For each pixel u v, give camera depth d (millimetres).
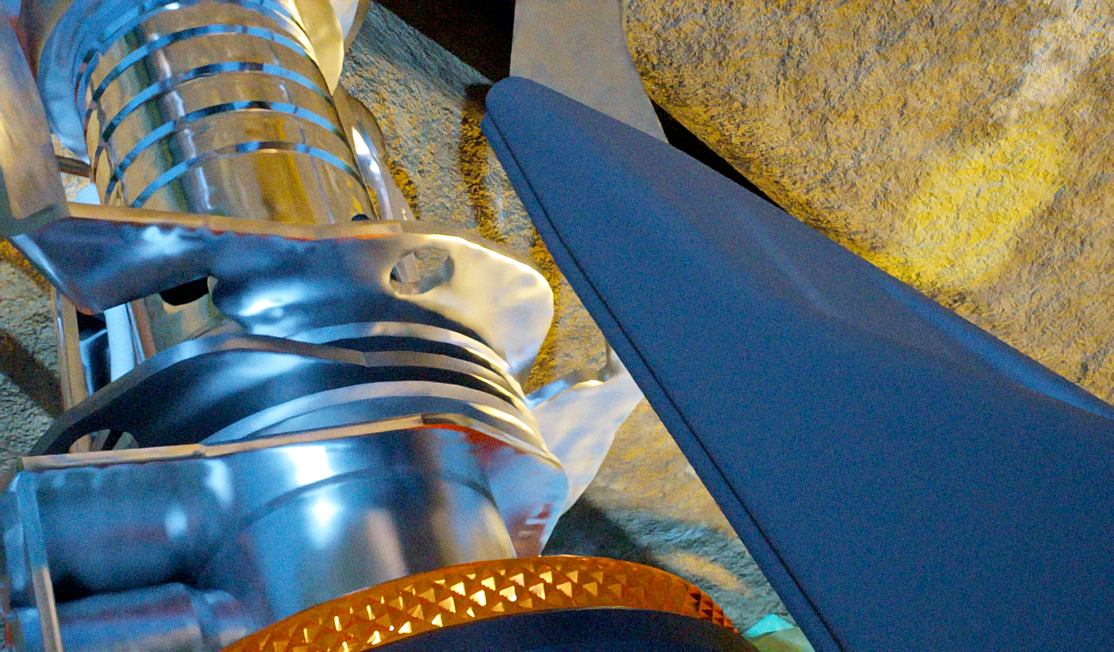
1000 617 53
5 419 220
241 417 92
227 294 91
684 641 80
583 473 111
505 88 88
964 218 241
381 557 90
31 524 86
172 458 86
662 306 72
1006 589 53
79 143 126
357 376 93
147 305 105
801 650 271
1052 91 230
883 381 60
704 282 70
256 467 89
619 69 108
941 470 57
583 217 79
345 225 91
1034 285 254
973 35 221
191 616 88
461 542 92
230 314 93
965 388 57
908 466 58
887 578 57
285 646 77
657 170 83
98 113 115
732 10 208
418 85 221
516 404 100
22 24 124
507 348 103
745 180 328
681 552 273
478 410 95
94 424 89
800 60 216
